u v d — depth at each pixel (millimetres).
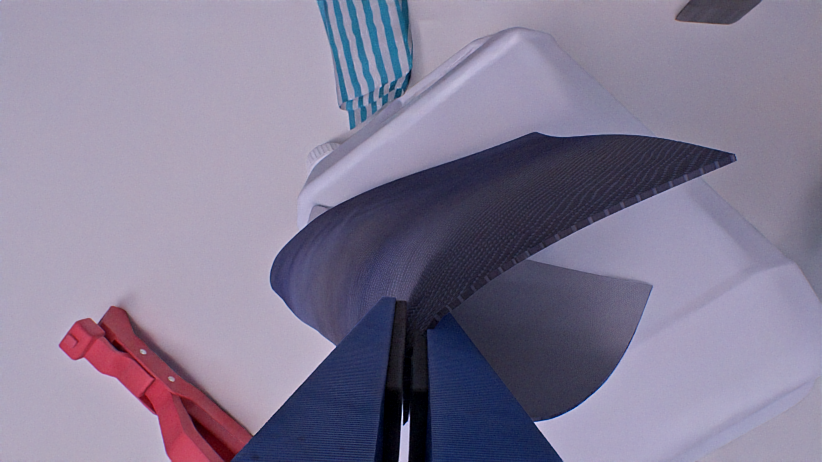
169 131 455
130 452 475
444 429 54
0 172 487
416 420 67
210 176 450
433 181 218
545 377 186
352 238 191
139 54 457
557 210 89
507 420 56
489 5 403
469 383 64
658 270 210
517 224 93
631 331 198
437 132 290
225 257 451
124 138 463
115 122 464
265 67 437
